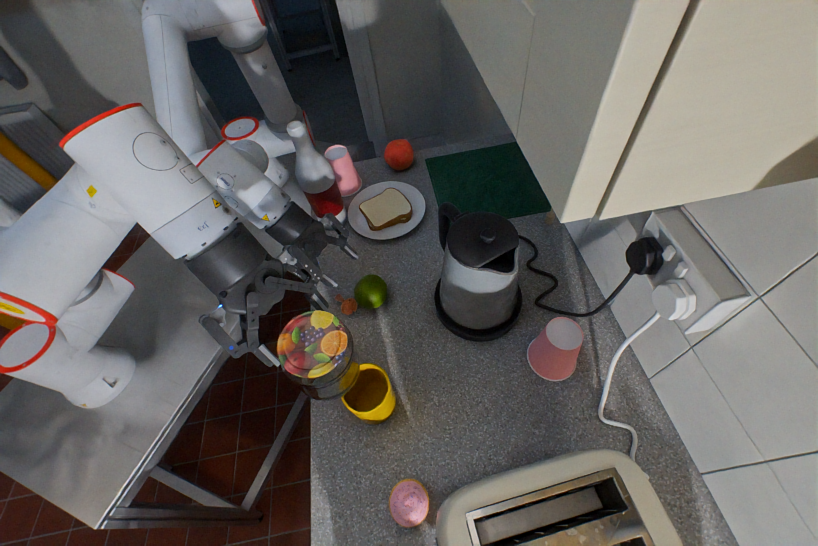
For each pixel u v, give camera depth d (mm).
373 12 1810
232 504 1278
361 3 1758
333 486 608
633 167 161
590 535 395
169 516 927
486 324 697
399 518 539
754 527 488
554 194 188
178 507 959
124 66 1811
